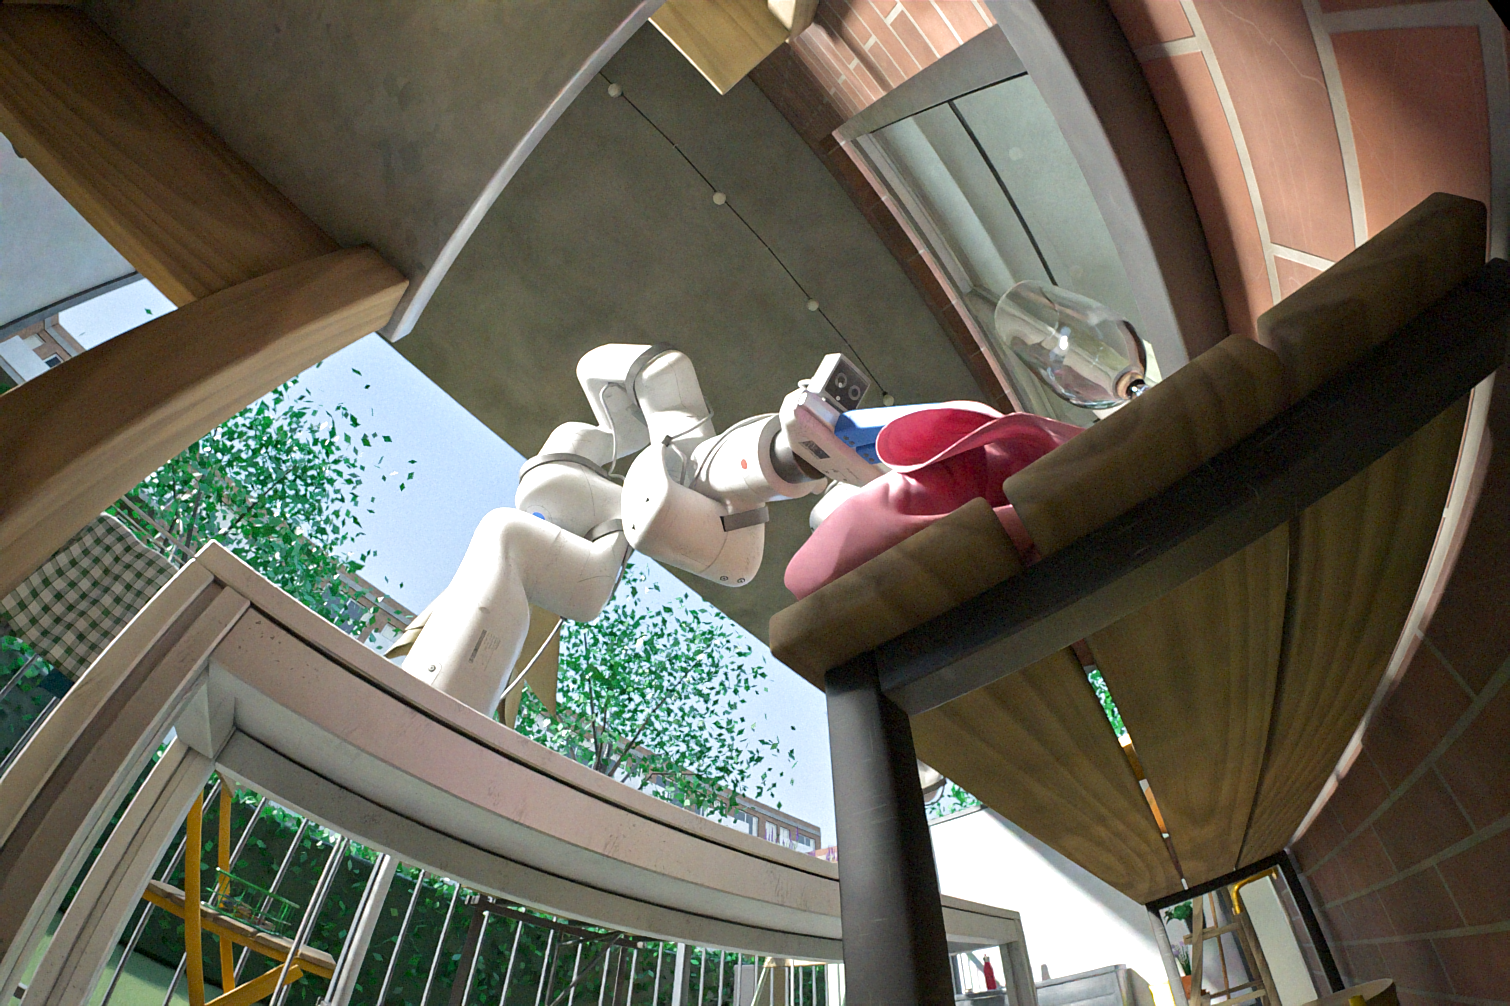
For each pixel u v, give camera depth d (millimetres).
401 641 1452
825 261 1802
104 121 133
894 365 2060
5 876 67
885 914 107
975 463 264
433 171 242
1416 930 197
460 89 213
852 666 172
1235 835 410
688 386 625
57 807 92
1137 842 365
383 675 240
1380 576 143
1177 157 190
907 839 121
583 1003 2715
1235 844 445
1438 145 62
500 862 446
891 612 160
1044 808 281
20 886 69
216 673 181
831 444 365
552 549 528
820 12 468
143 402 126
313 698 205
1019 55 199
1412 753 195
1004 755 227
